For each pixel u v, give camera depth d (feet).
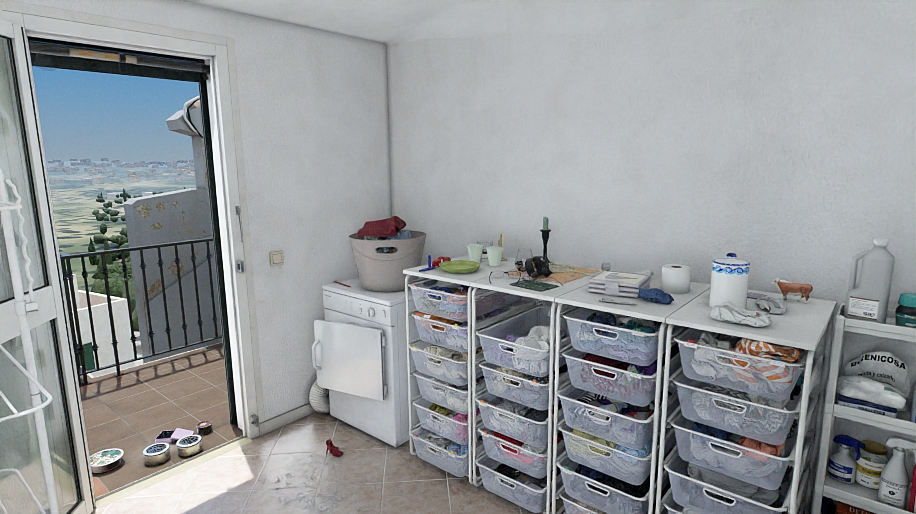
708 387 6.351
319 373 9.906
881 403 5.910
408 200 11.648
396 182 11.815
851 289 6.211
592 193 8.783
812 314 5.946
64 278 11.885
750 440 5.859
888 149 6.250
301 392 10.685
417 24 10.374
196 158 16.326
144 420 10.684
